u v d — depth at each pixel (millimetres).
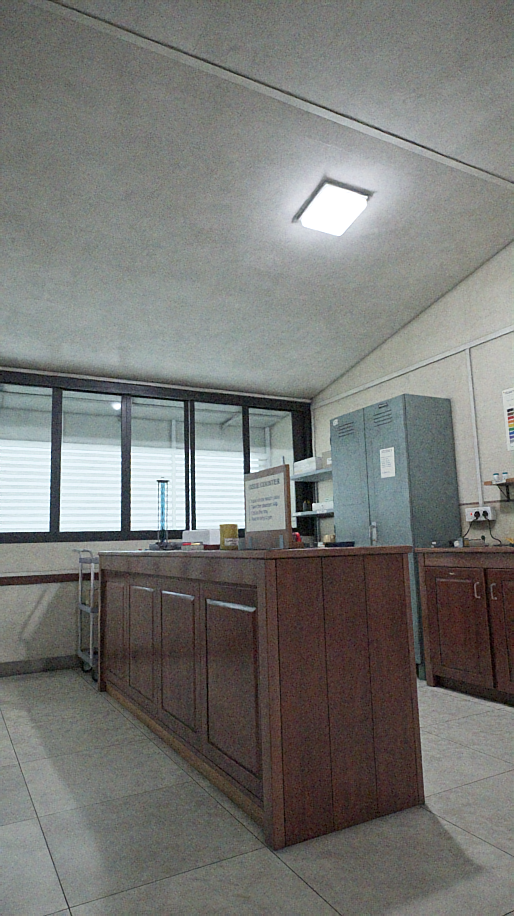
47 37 2307
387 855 1734
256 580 1955
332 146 2986
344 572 2047
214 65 2493
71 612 4655
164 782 2318
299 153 3003
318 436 5905
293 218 3455
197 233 3477
